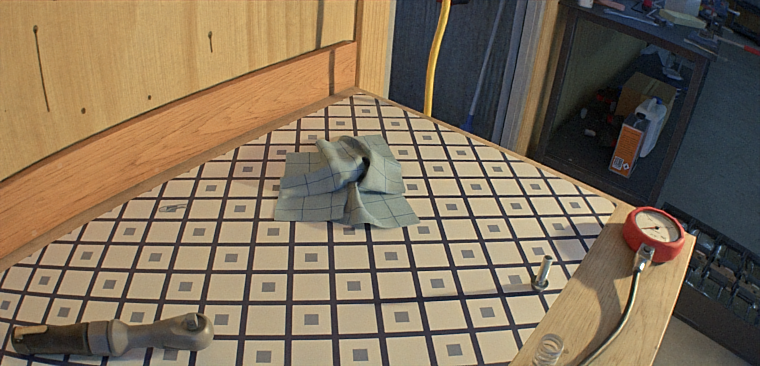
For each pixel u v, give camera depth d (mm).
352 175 753
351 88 1070
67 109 617
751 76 4780
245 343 523
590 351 543
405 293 603
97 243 624
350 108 990
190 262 615
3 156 552
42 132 595
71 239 623
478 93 2330
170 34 708
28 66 537
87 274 576
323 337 540
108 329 467
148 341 479
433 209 743
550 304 601
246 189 750
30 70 542
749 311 1608
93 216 669
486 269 646
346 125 932
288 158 825
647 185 2139
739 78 4578
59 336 454
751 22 6684
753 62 5404
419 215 729
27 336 444
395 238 684
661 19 1831
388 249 665
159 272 595
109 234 641
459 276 633
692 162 2829
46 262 581
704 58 1622
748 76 4744
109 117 681
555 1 1852
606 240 711
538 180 828
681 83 3375
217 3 752
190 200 717
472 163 855
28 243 605
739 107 3805
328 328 551
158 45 700
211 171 782
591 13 1817
